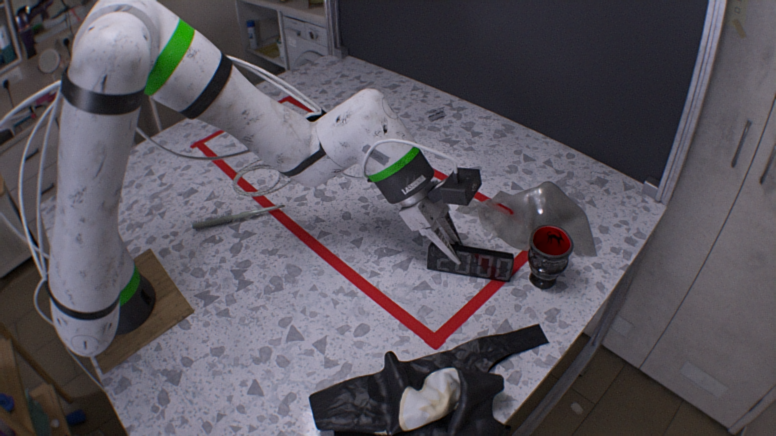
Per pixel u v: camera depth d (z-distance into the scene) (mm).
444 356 791
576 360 1466
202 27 2561
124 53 402
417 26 1430
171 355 784
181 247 999
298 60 2340
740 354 1223
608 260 948
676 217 1239
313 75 1630
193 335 822
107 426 1440
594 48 1048
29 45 1635
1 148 1576
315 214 1075
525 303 876
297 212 1081
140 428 663
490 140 1288
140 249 993
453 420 657
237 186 1152
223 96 667
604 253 964
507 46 1235
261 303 885
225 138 1336
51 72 1877
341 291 908
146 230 1042
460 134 1312
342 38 1724
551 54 1149
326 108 1441
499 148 1259
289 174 827
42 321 1794
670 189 1042
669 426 1437
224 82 657
